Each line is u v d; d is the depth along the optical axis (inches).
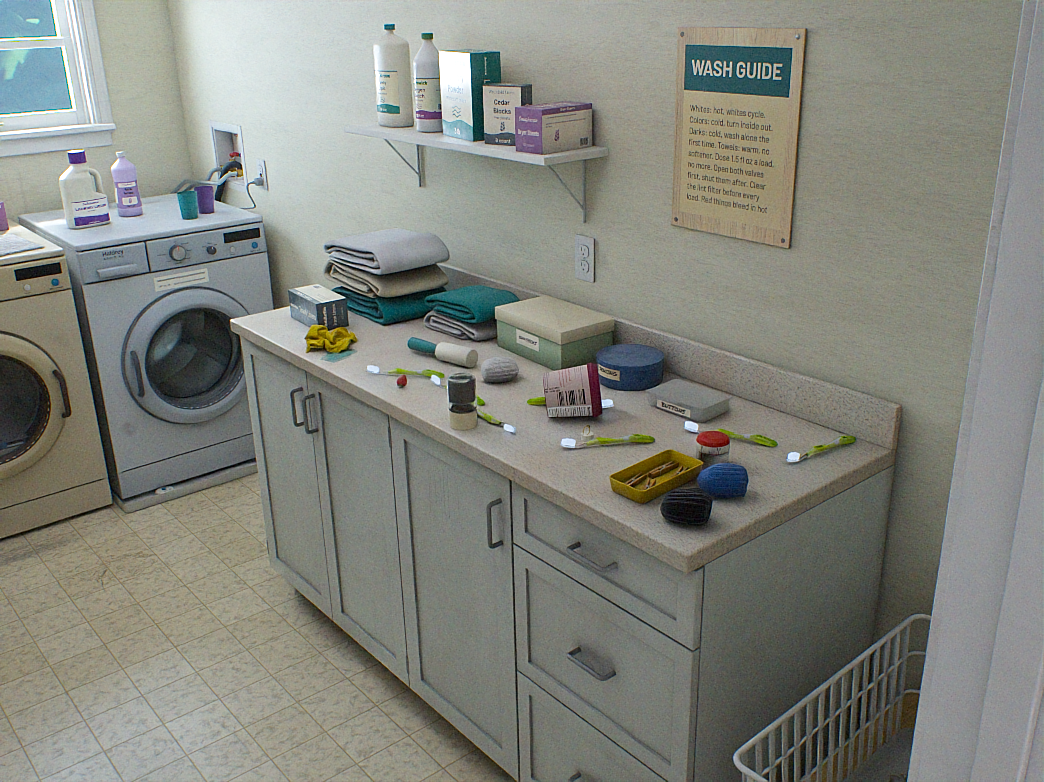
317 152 135.74
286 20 133.26
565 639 77.66
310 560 113.32
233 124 153.81
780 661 73.85
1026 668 24.00
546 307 98.49
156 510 145.63
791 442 77.83
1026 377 22.67
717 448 72.65
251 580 127.58
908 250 72.32
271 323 109.09
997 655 24.52
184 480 154.17
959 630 25.68
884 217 73.13
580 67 93.24
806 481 71.66
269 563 131.32
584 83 93.36
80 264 134.12
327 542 107.66
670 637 67.70
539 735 84.29
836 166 75.13
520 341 96.93
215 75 154.38
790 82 76.03
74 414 139.16
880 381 76.85
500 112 94.85
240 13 142.88
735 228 83.58
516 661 83.94
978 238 68.11
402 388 90.26
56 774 96.26
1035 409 22.69
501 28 100.42
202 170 167.48
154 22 160.92
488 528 79.13
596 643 74.62
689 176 85.99
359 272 108.84
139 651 114.17
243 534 138.58
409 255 106.88
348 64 124.14
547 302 100.07
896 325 74.59
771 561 69.22
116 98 160.35
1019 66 21.30
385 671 109.85
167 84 164.81
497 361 90.15
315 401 101.10
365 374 93.79
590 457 76.09
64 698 106.74
